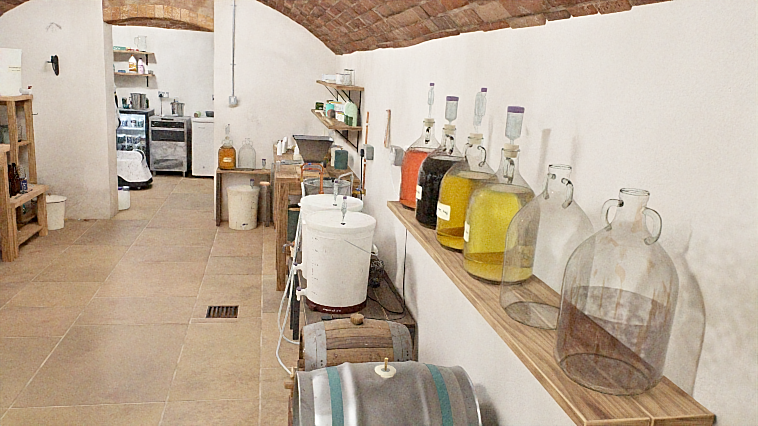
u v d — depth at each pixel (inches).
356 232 98.79
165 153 317.97
